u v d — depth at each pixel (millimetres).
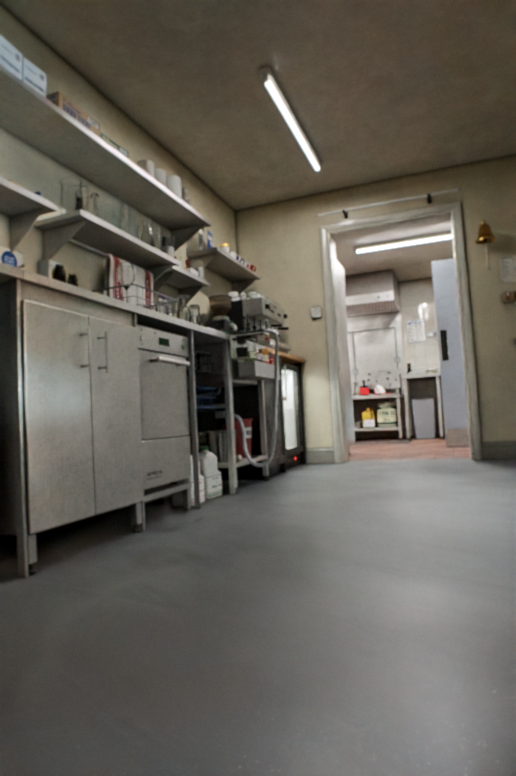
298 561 1488
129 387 1980
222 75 2830
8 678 854
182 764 618
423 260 6678
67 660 917
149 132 3365
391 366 7734
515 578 1221
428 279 7584
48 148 2399
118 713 738
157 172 3174
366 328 7894
